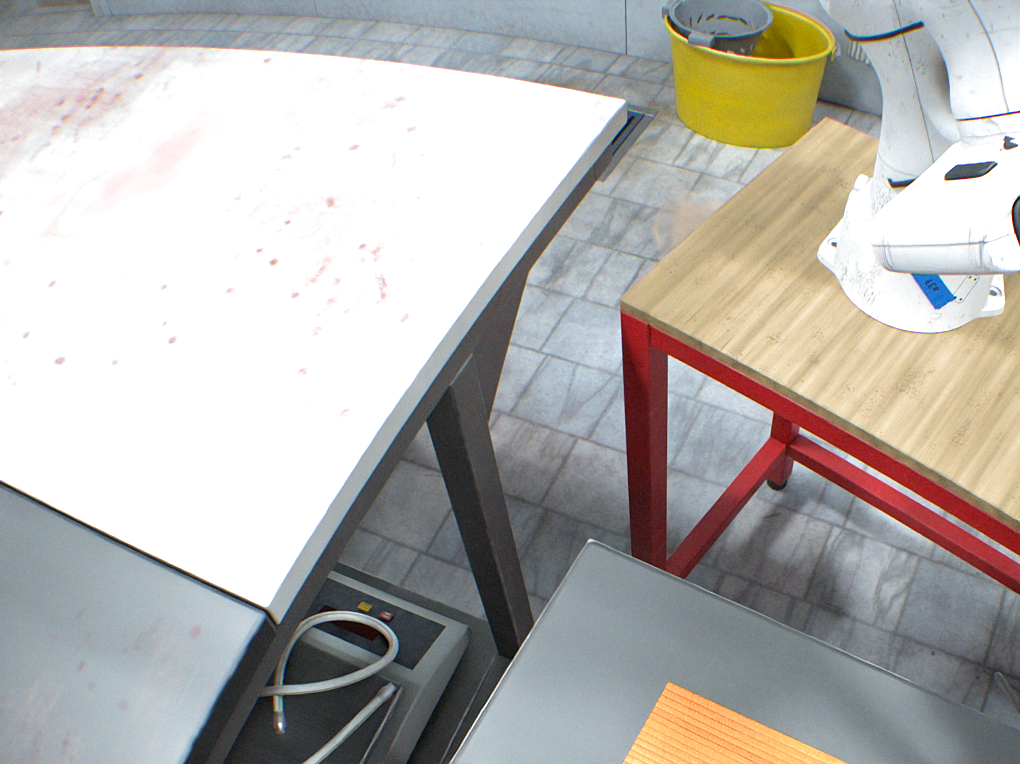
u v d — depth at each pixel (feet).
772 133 6.923
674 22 6.354
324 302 2.599
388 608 4.292
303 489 2.321
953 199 0.964
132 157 2.970
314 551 2.310
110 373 2.498
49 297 2.654
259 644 2.188
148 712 2.054
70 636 2.131
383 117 2.997
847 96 7.274
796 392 2.949
